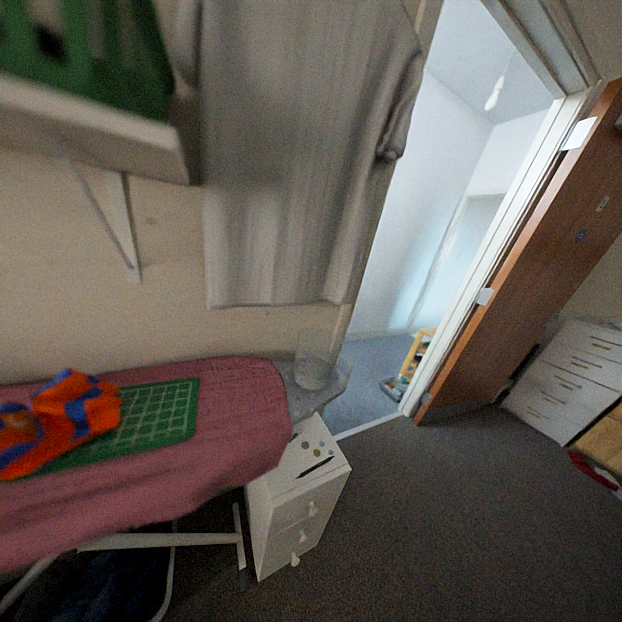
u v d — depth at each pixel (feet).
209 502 2.973
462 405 5.106
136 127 0.616
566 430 4.717
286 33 1.065
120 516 0.866
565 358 4.685
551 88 2.555
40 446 0.966
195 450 1.133
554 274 3.689
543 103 5.541
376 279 7.631
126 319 1.550
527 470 4.144
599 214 3.296
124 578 1.962
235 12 0.995
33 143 0.857
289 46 1.092
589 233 3.453
